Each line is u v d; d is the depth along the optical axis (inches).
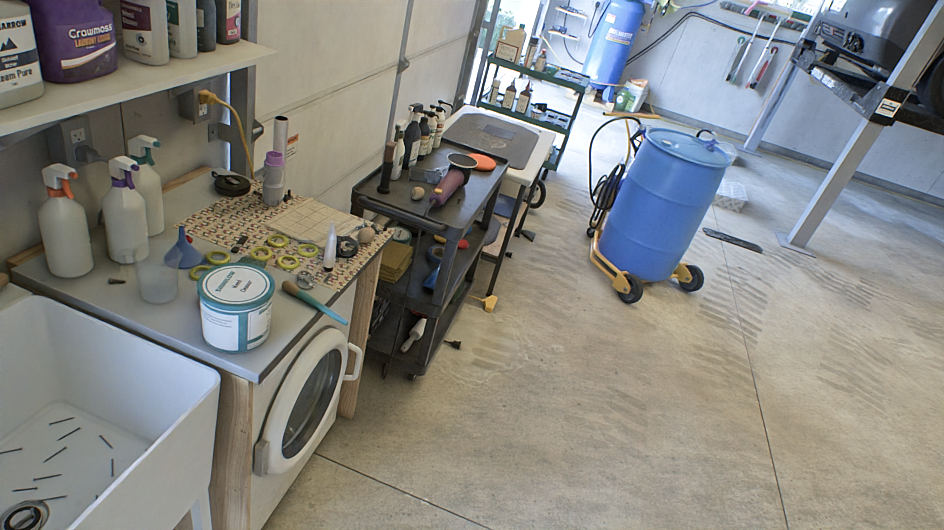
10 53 34.41
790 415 110.22
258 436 55.74
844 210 231.83
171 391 46.57
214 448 50.83
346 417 84.79
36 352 48.26
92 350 47.25
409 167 87.39
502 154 110.58
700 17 267.15
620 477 87.56
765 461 97.87
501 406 94.36
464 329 109.12
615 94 296.40
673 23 272.10
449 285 88.11
